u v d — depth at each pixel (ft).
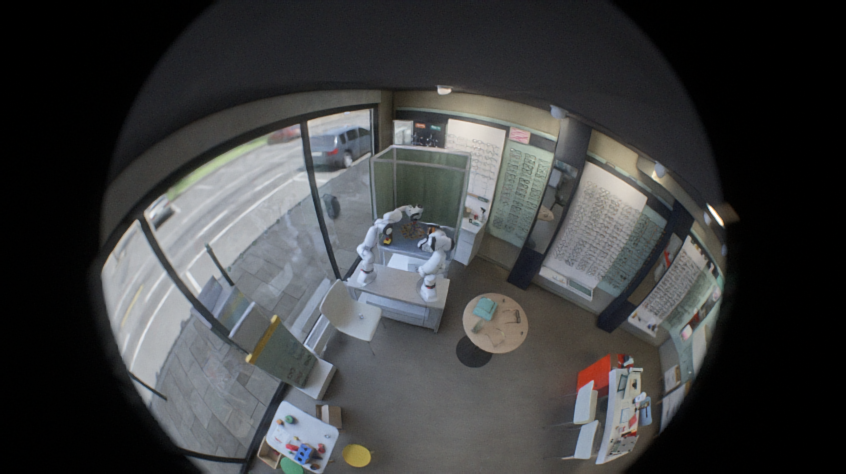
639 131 1.118
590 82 0.805
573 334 6.874
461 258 9.776
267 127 3.338
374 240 6.132
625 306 5.351
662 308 3.537
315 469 2.146
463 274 10.069
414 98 8.334
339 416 4.464
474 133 7.450
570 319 7.551
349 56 1.395
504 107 6.287
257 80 1.255
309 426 3.287
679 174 1.010
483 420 4.656
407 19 0.631
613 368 3.396
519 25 0.469
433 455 3.715
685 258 2.236
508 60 1.184
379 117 8.475
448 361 6.620
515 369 6.106
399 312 7.645
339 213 14.149
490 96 6.188
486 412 4.892
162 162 1.044
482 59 1.375
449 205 8.213
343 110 5.913
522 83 2.089
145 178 0.750
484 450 3.677
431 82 4.229
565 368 5.659
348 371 6.115
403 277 7.337
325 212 13.315
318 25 0.542
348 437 4.076
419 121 8.624
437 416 4.928
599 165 4.796
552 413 4.240
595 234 6.003
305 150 4.974
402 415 4.955
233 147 2.649
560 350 6.390
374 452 3.734
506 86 2.825
